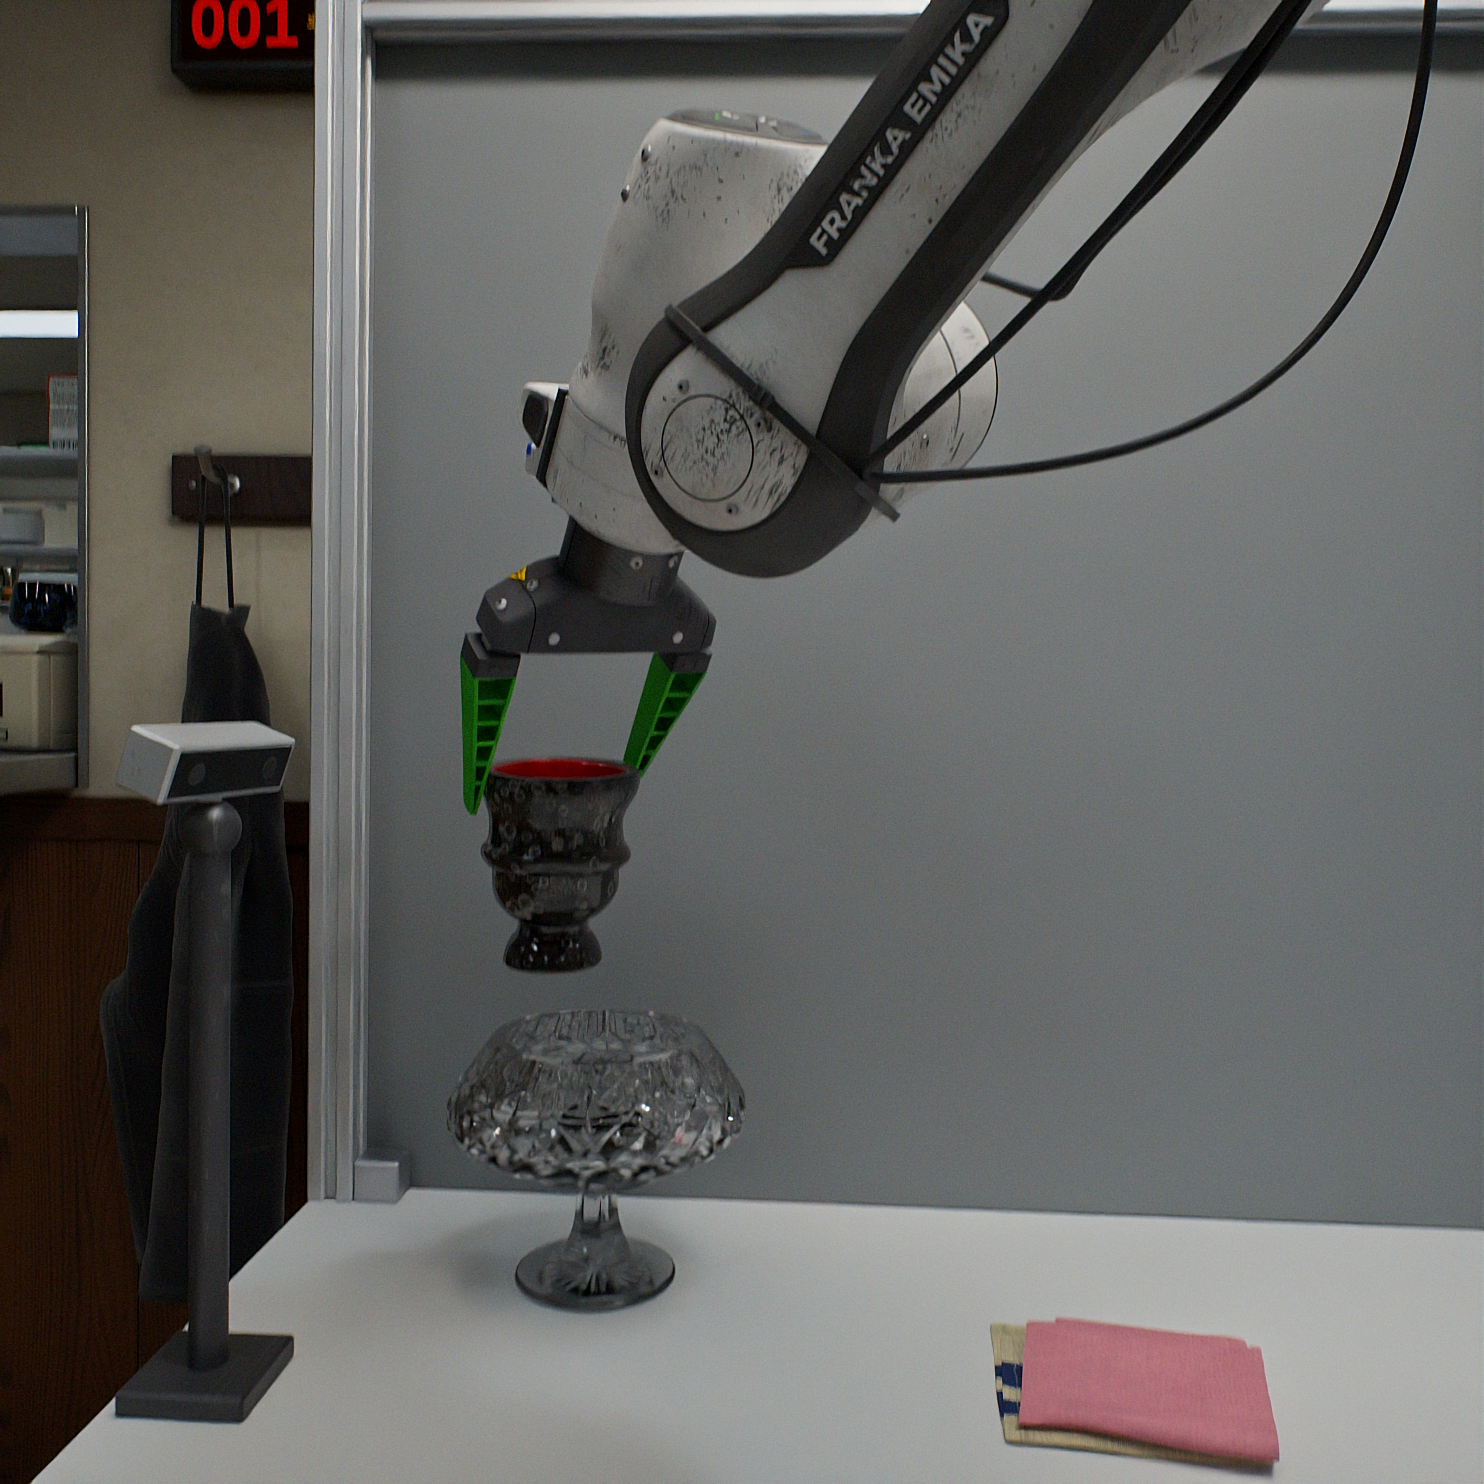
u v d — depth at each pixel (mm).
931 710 823
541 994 843
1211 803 816
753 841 832
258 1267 731
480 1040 847
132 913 1392
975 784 823
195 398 1441
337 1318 674
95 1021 1475
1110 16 353
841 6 781
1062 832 822
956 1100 831
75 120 1437
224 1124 599
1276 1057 819
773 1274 735
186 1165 1303
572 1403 598
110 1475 537
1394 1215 819
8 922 1476
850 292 400
